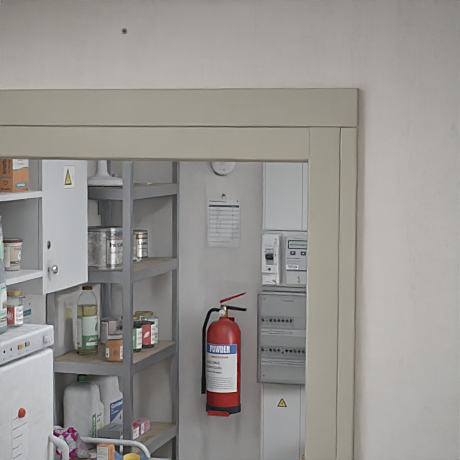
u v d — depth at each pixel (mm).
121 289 5513
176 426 5426
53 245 4414
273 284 5197
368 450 2028
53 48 2129
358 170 2001
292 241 5148
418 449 2006
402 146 1980
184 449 5484
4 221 4357
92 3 2104
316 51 2007
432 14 1953
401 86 1974
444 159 1963
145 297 5485
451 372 1983
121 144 2097
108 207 5474
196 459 5472
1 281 3332
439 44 1953
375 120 1989
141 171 5450
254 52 2034
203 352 5312
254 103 2026
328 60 2002
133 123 2084
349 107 1984
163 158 2080
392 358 2007
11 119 2143
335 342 2021
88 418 4978
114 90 2089
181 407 5474
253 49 2034
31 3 2134
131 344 5106
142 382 5516
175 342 5399
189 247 5414
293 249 5151
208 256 5394
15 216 4344
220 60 2051
